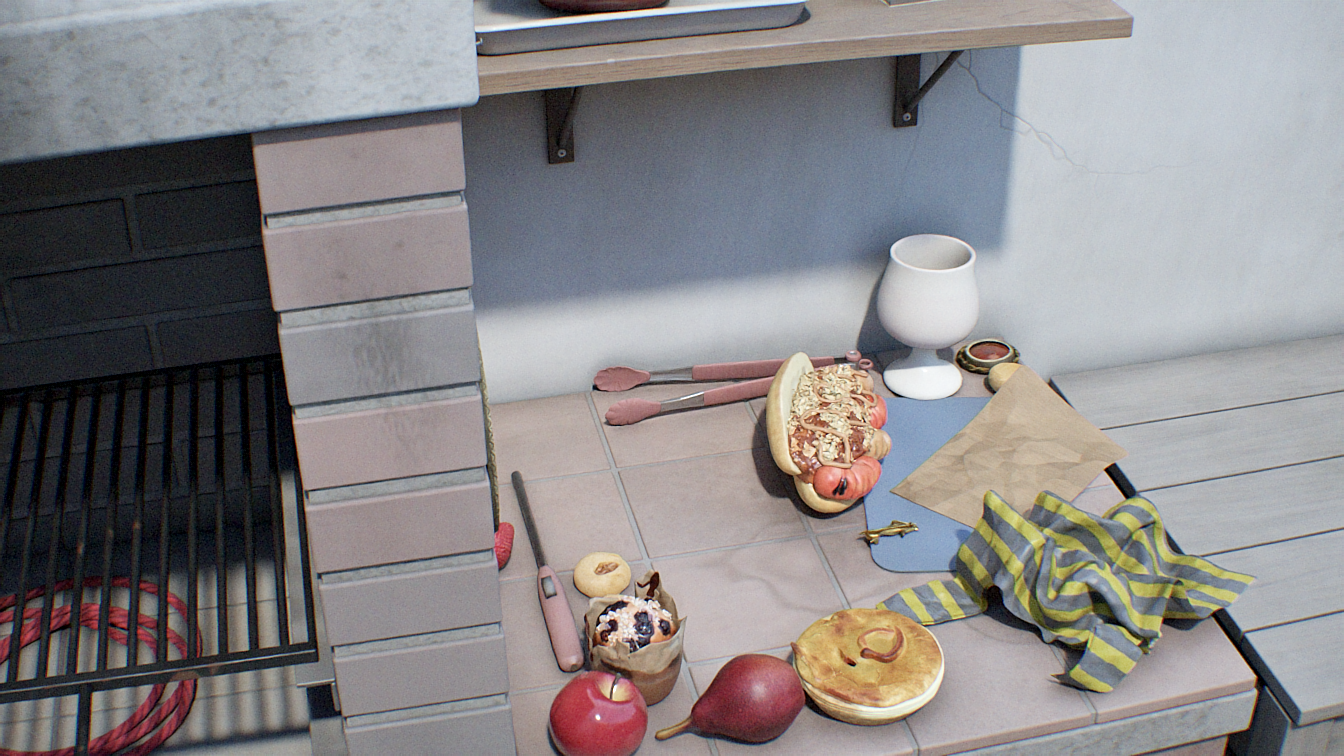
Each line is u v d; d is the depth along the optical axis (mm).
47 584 1250
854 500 1539
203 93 898
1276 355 1882
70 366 1520
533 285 1662
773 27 1368
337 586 1101
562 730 1249
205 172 1454
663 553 1505
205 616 1528
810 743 1300
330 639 1122
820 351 1778
